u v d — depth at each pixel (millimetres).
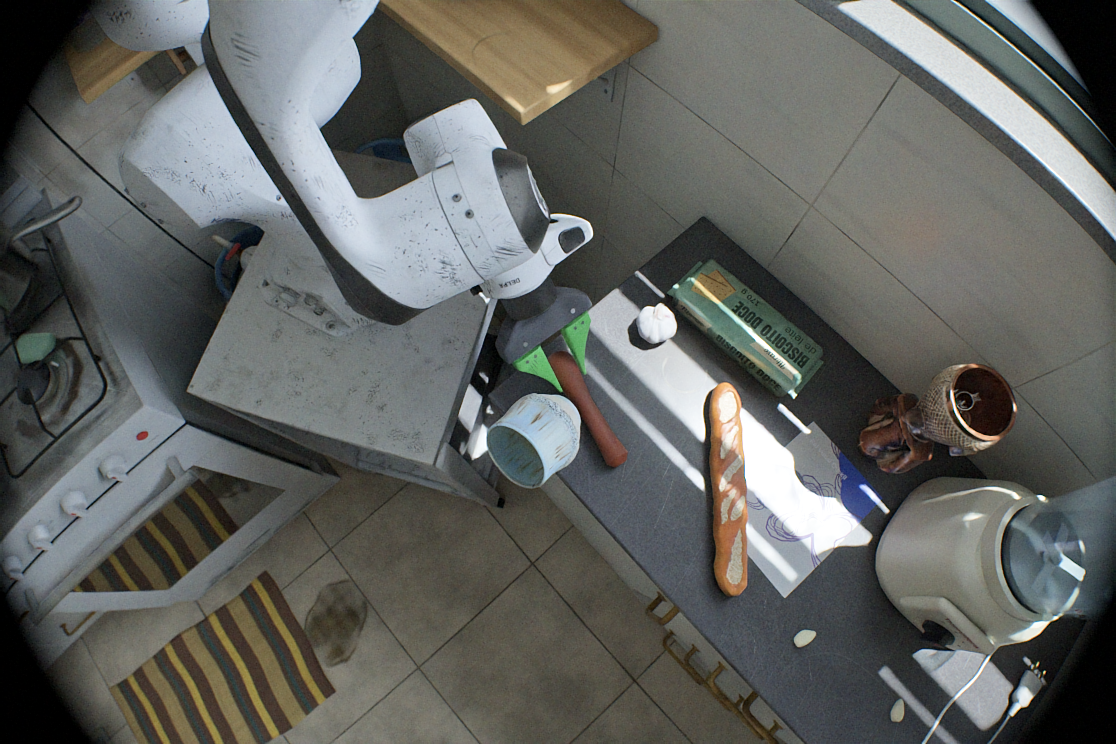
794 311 692
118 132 924
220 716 1239
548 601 1359
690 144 671
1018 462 562
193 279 1332
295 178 316
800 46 459
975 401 486
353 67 471
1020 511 450
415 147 436
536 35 563
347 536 1411
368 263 380
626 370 664
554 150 955
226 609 1330
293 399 705
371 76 1276
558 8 580
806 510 605
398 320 423
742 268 714
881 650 551
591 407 618
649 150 745
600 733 1251
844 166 512
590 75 553
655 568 584
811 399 651
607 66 562
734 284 648
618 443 606
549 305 548
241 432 983
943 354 563
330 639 1321
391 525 1422
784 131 542
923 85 381
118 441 698
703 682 918
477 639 1327
